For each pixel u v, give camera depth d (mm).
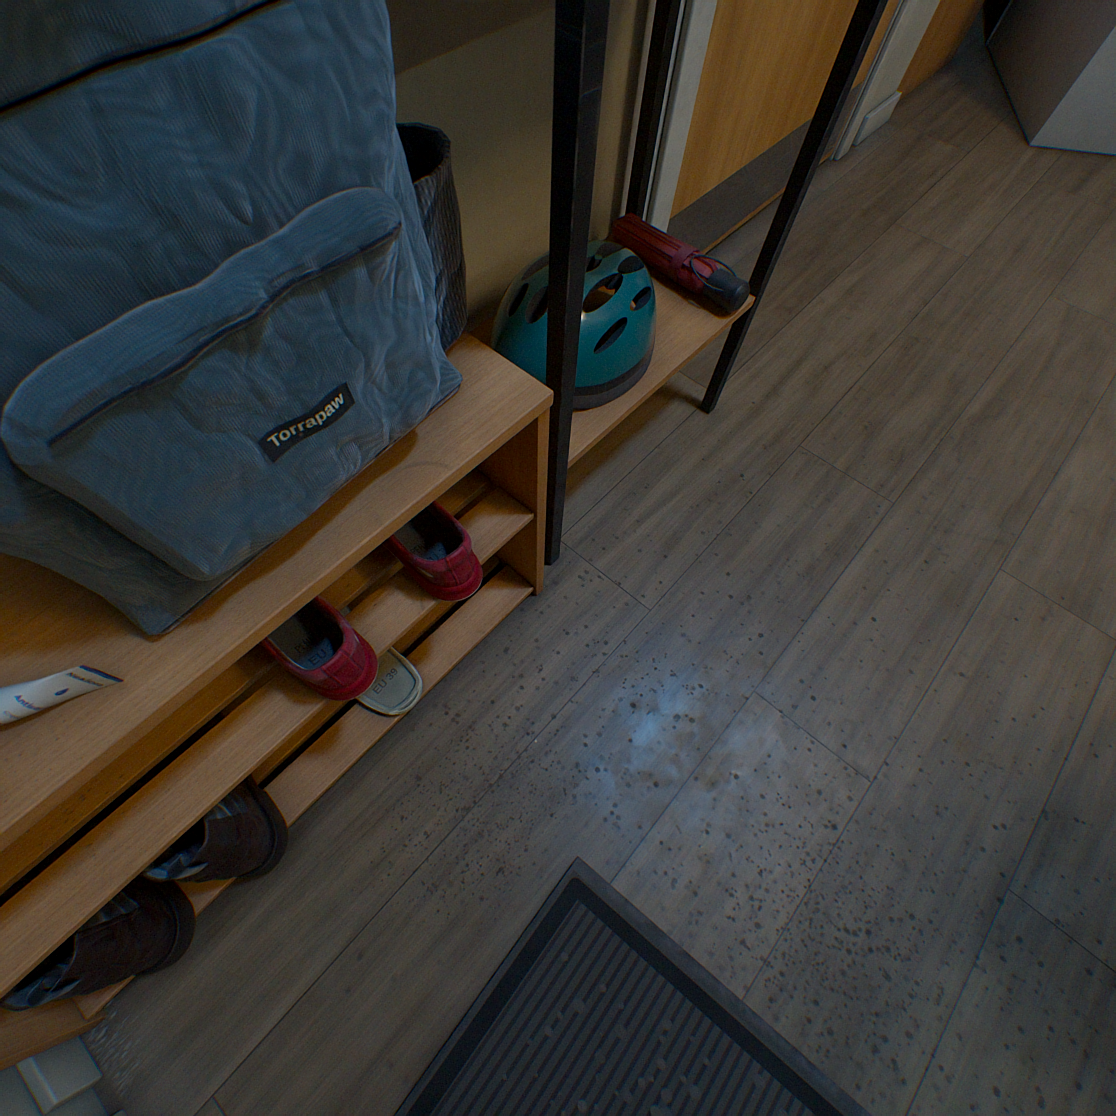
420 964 667
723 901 706
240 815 602
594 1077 619
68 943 576
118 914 548
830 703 826
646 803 756
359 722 760
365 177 286
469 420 469
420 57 523
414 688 762
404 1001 650
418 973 662
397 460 448
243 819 603
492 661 840
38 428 216
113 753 350
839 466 1029
